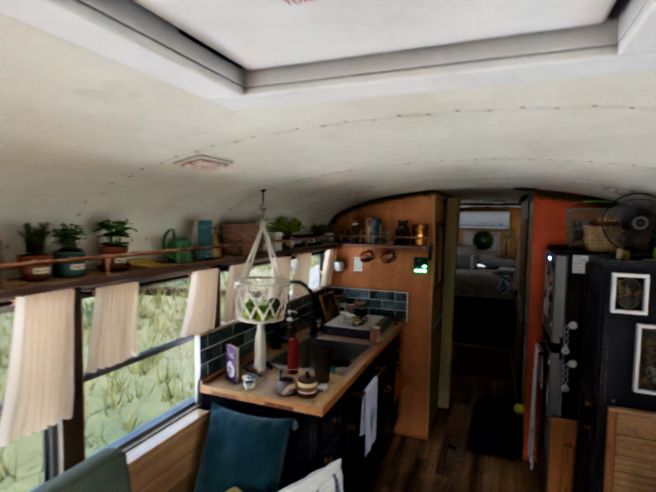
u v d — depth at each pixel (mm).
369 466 2641
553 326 2439
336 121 1019
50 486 1223
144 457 1614
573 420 2401
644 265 1863
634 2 457
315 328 2510
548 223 2933
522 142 1264
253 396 1931
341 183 2252
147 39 520
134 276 1433
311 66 674
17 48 552
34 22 454
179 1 473
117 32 481
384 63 630
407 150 1451
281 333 2802
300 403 1846
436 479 2824
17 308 1215
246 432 1818
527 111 909
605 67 561
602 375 1944
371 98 839
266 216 2496
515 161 1668
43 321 1277
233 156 1321
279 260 2620
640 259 1982
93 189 1302
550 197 2921
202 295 1969
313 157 1484
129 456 1623
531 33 557
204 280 1961
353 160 1613
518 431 3486
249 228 2138
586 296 2243
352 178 2124
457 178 2410
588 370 2145
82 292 1448
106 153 1075
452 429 3503
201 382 2036
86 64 616
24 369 1252
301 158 1480
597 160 1470
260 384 2049
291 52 614
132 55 543
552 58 549
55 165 1070
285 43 582
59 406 1350
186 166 1279
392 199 3312
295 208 2674
